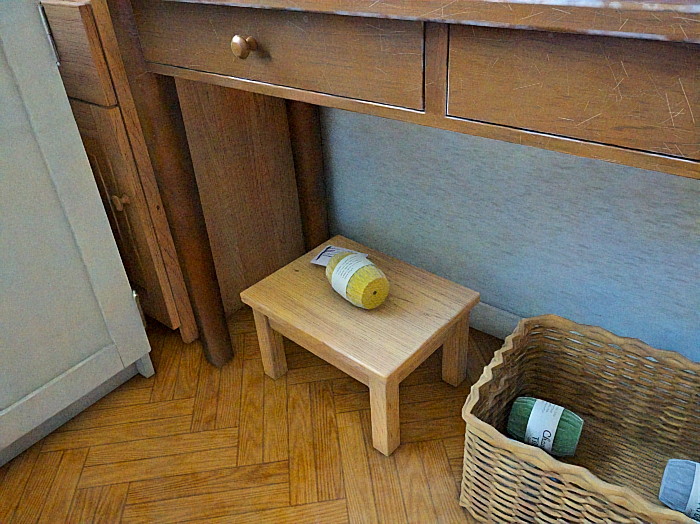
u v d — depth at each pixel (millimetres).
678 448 901
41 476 962
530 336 939
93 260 950
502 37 485
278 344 1087
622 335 1007
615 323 1005
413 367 931
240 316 1297
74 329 970
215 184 1154
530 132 509
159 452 989
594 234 952
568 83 468
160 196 973
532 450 709
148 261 1106
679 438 893
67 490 935
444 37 519
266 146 1235
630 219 902
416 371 1116
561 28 424
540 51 470
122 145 971
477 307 1179
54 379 965
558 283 1040
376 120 1128
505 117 516
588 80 457
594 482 668
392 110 592
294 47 635
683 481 797
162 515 887
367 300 935
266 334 1056
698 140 428
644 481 873
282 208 1334
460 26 503
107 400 1101
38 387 949
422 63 544
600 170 896
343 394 1077
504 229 1059
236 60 703
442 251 1178
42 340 930
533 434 900
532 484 735
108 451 997
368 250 1123
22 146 818
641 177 862
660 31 385
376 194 1220
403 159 1131
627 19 394
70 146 863
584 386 949
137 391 1116
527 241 1040
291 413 1045
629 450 925
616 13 396
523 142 518
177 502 904
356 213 1286
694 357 942
